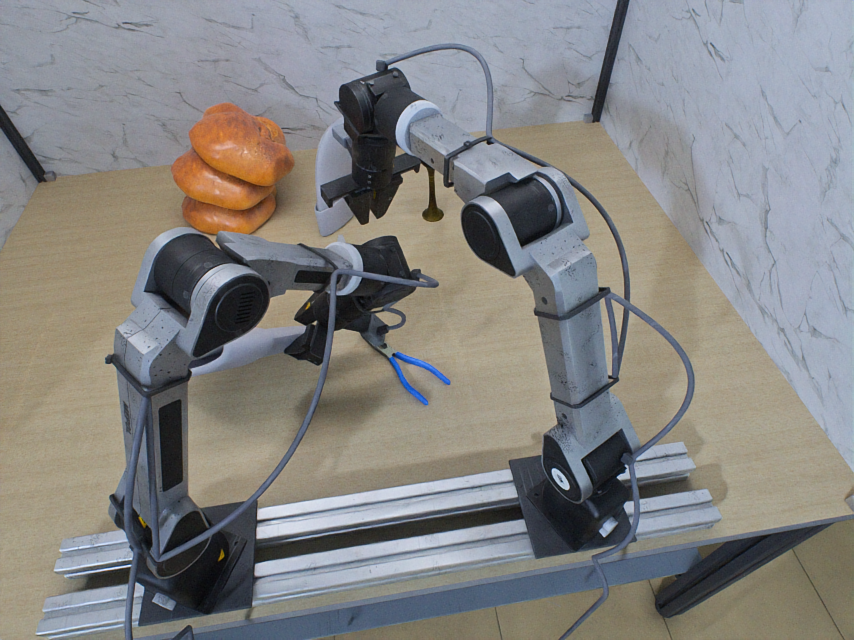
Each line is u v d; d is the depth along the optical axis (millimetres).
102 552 653
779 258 816
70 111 1158
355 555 642
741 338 891
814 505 705
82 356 907
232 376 870
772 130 796
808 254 761
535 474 697
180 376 431
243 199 1039
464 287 988
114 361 424
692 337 895
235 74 1152
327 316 695
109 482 755
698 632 1243
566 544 638
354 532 693
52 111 1153
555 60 1237
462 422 802
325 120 1264
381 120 572
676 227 1080
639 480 706
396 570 630
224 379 867
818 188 729
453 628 1263
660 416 799
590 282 466
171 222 1141
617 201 1143
